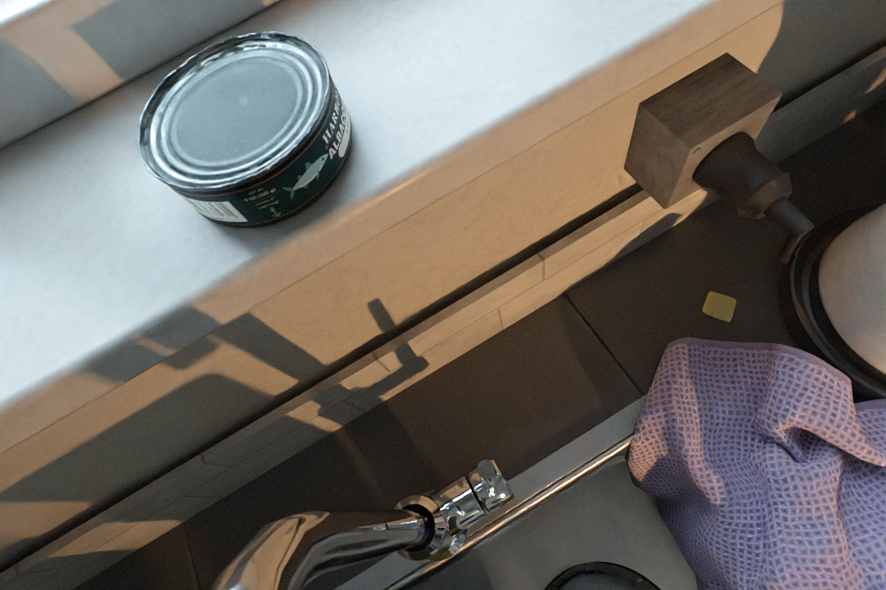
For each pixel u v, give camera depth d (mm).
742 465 382
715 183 314
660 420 392
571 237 391
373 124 228
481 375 454
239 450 382
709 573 418
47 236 236
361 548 206
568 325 459
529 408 434
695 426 385
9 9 232
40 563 362
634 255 476
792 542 338
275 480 447
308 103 198
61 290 220
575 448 412
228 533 435
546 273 411
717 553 379
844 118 483
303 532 159
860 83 429
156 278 213
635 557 501
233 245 213
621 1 233
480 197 307
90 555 399
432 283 364
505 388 445
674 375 399
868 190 461
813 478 341
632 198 395
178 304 206
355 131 228
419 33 249
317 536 165
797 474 344
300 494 438
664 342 436
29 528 351
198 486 398
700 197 455
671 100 308
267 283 220
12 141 268
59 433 281
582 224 415
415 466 431
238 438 371
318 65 206
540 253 390
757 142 417
